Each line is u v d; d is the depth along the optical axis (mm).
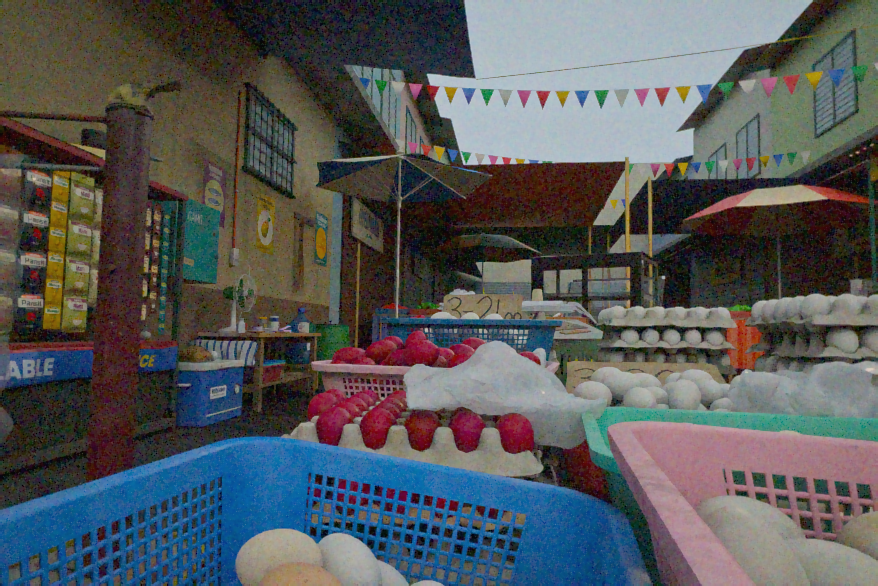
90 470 797
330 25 3686
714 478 334
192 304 3639
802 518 379
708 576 123
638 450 258
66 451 2172
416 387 604
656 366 1078
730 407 806
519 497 451
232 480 463
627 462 236
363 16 3529
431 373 682
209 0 3813
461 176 5379
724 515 226
